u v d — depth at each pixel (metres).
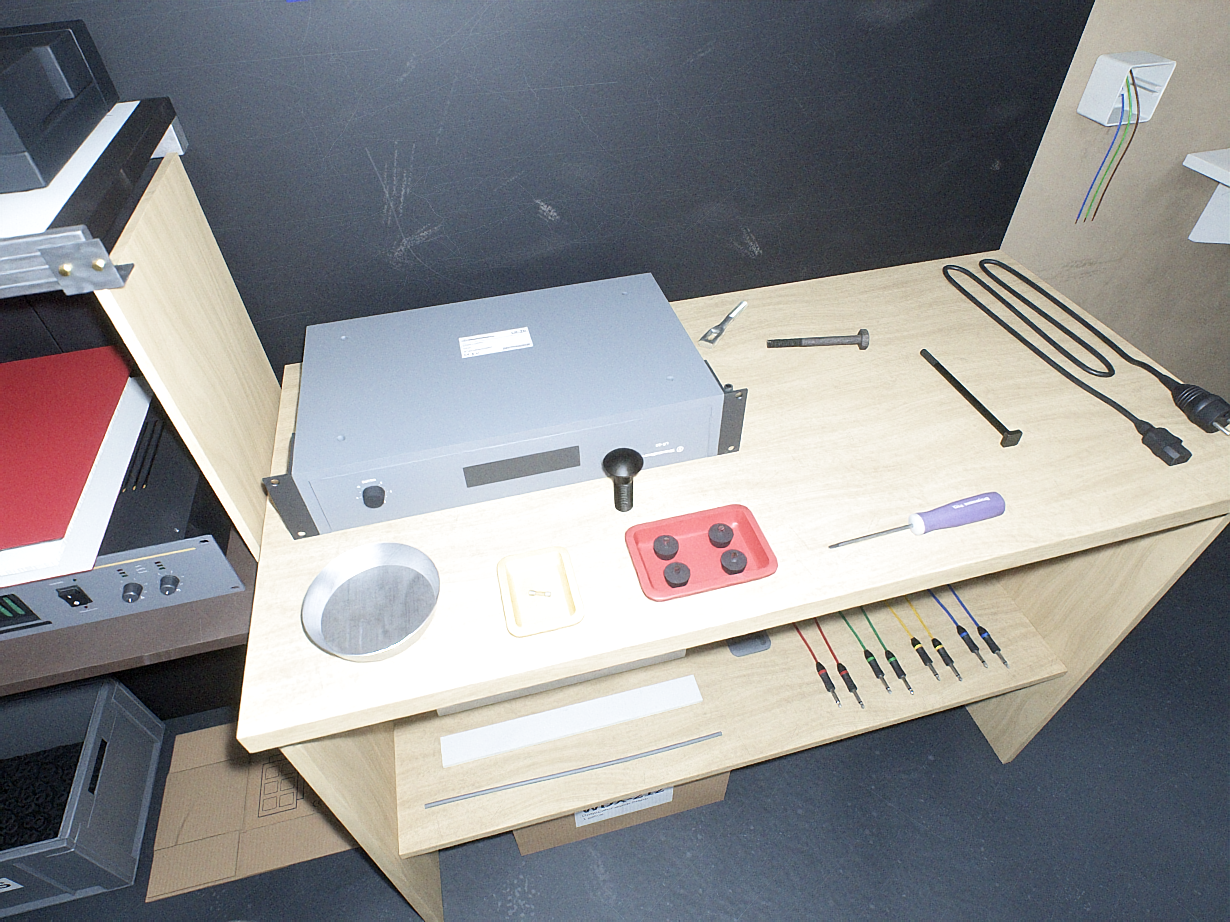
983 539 0.683
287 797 1.292
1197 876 1.159
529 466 0.719
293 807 1.279
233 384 0.739
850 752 1.332
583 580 0.663
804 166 0.919
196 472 0.738
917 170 0.964
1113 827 1.220
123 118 0.646
